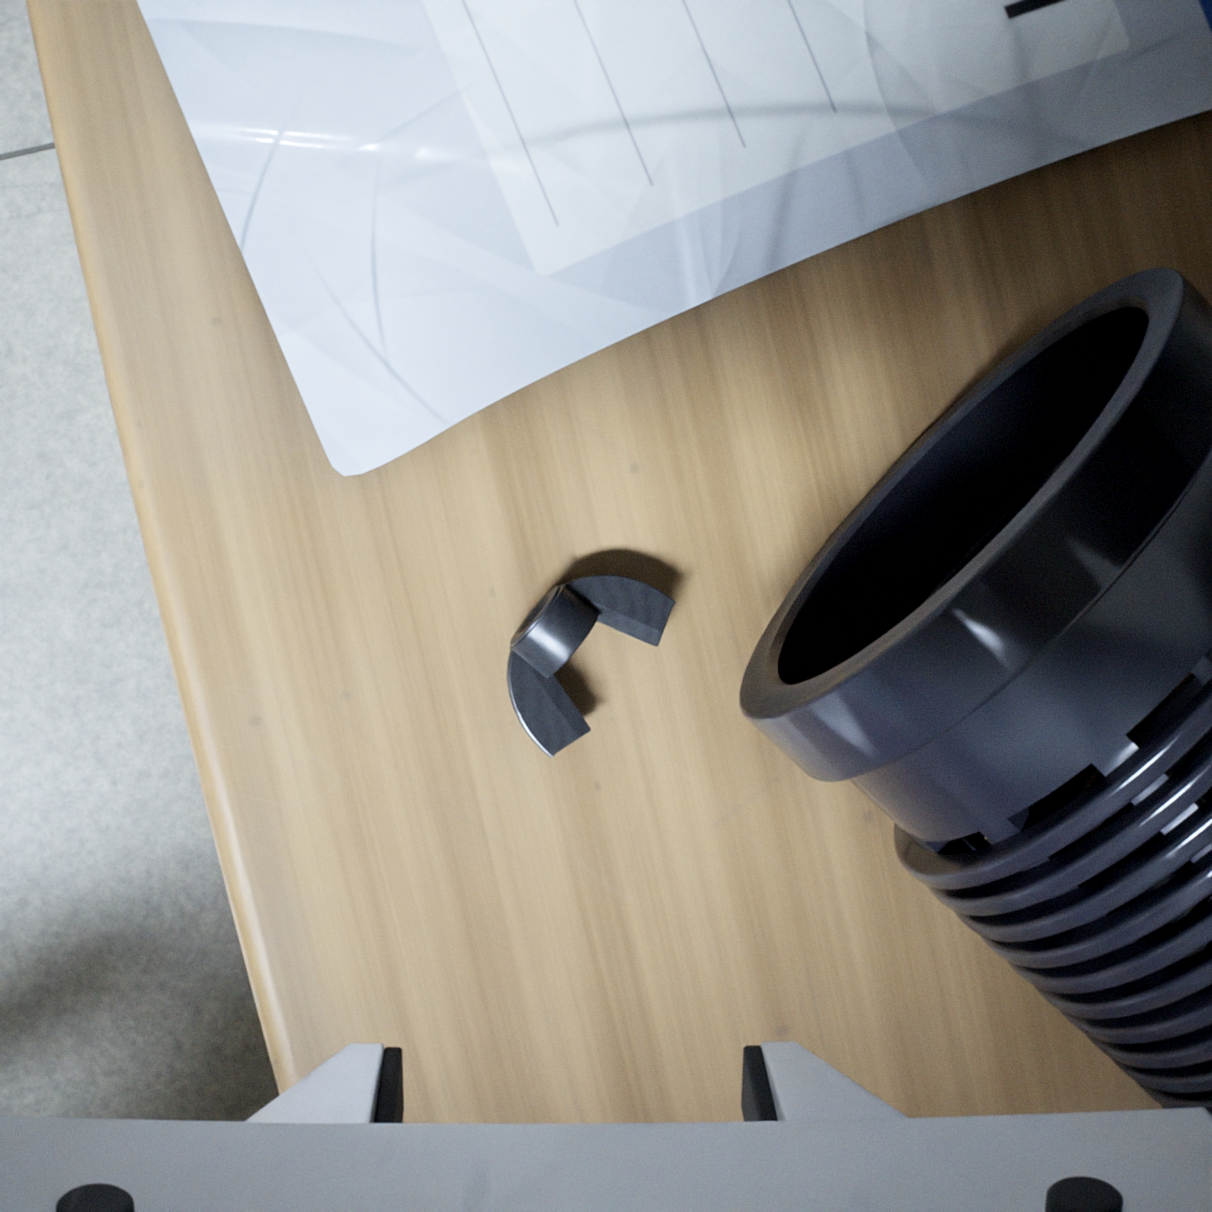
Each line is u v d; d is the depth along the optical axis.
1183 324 0.324
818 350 0.413
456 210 0.391
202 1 0.384
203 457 0.391
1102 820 0.321
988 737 0.325
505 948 0.401
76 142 0.386
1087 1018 0.363
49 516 1.102
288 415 0.394
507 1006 0.402
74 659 1.105
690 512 0.408
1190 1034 0.344
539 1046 0.403
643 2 0.395
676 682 0.407
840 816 0.414
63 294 1.103
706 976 0.409
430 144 0.389
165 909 1.114
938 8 0.406
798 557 0.412
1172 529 0.316
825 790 0.413
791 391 0.412
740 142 0.399
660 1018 0.407
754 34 0.399
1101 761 0.321
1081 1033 0.423
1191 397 0.317
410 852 0.398
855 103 0.403
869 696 0.324
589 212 0.395
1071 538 0.308
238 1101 1.121
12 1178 0.159
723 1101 0.409
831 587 0.399
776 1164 0.164
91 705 1.107
